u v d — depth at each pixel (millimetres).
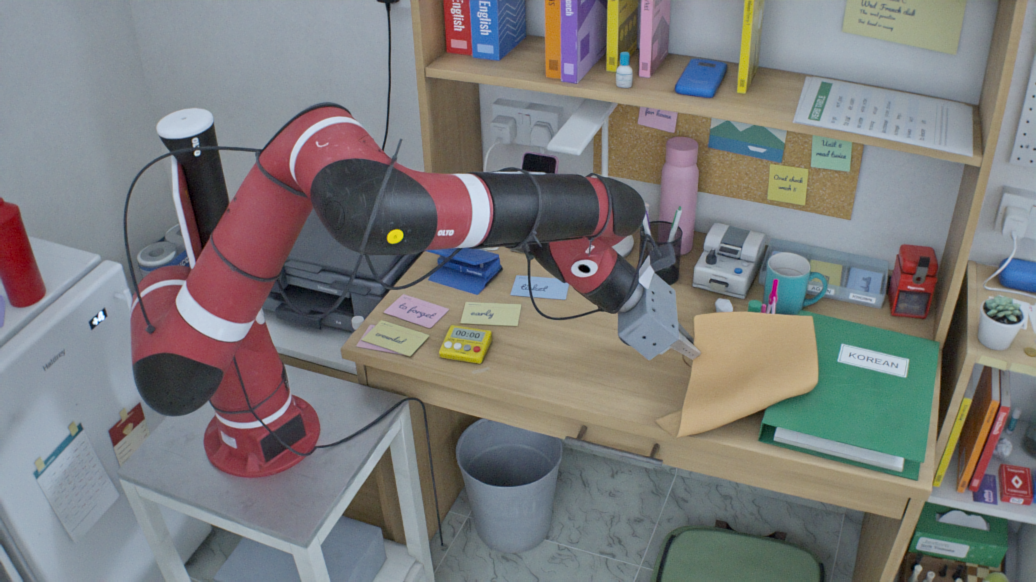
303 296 1945
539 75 1674
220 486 1510
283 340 1917
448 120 1862
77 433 1694
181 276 1348
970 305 1636
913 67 1591
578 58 1619
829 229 1856
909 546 2033
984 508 1708
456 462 2284
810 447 1434
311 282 1883
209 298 1161
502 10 1697
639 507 2310
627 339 1431
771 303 1615
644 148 1894
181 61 2252
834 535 2207
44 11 1951
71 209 2182
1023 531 2010
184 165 1256
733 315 1528
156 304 1284
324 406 1672
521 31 1807
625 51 1706
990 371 1677
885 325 1692
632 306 1439
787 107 1555
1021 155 1589
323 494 1498
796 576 1977
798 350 1492
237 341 1218
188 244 1227
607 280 1399
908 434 1397
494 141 1934
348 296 1864
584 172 2002
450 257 1230
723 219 1938
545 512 2148
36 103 1998
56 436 1642
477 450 2219
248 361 1460
